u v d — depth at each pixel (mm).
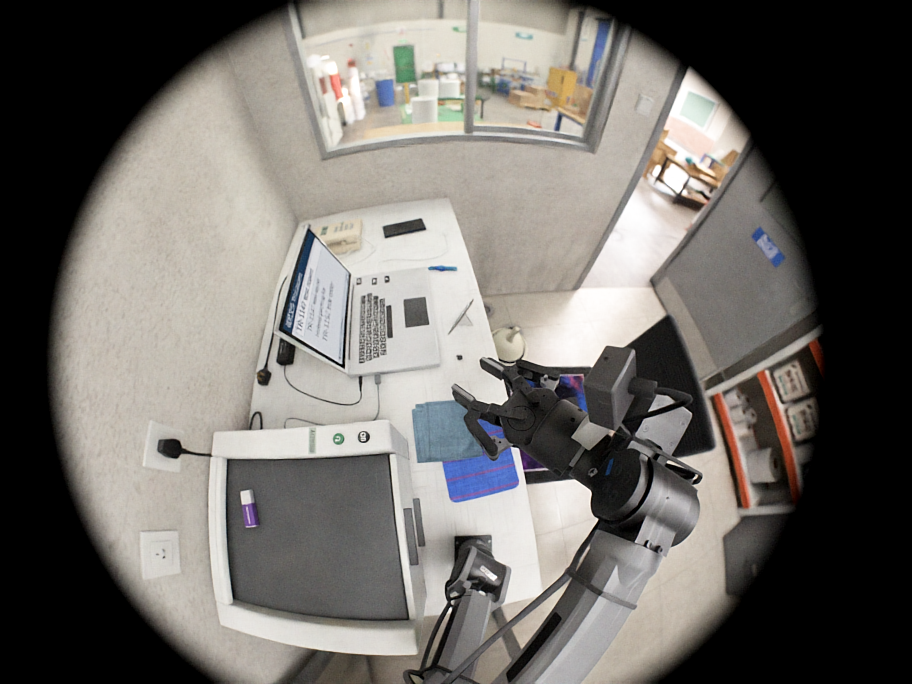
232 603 232
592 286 1724
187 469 349
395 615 257
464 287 749
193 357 417
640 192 2631
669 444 160
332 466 358
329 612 255
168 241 329
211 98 317
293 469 354
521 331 1537
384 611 260
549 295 1680
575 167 867
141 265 270
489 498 497
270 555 290
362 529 317
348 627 231
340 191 901
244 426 567
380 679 691
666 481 117
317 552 298
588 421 178
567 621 99
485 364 337
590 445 196
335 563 292
